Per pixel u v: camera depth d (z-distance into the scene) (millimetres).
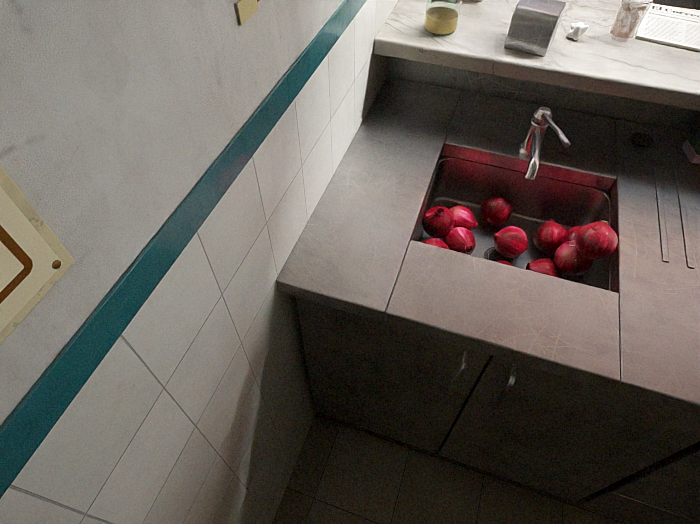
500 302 831
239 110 581
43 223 342
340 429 1577
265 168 690
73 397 421
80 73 345
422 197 998
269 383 997
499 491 1458
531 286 853
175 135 472
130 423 525
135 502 583
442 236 1095
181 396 626
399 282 858
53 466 423
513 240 1062
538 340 784
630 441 939
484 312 818
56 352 395
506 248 1071
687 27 1084
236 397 827
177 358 588
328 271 874
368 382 1159
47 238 349
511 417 1038
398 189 1013
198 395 675
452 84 1255
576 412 922
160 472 626
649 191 1009
